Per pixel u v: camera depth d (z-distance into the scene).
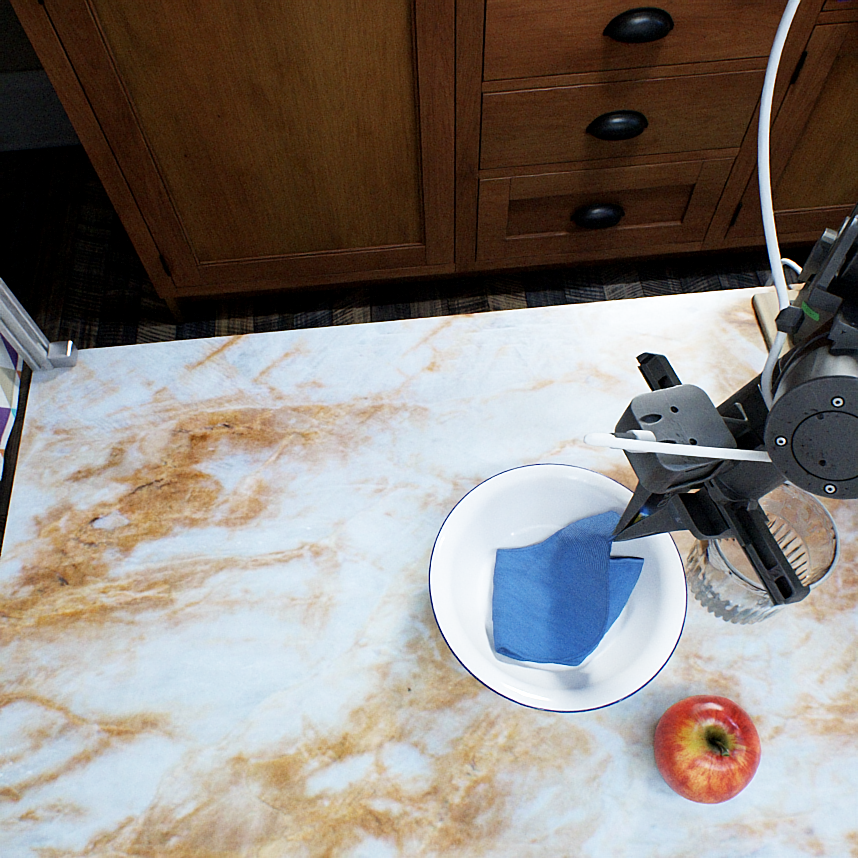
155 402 0.717
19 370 0.734
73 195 1.942
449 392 0.711
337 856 0.540
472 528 0.618
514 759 0.565
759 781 0.552
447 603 0.581
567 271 1.777
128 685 0.598
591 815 0.546
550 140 1.371
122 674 0.602
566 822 0.545
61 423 0.710
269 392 0.717
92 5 1.103
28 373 1.697
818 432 0.368
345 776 0.563
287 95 1.259
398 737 0.574
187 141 1.319
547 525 0.643
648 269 1.772
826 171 1.501
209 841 0.547
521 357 0.726
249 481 0.676
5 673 0.606
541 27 1.186
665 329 0.735
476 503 0.616
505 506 0.630
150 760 0.573
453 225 1.530
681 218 1.578
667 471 0.403
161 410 0.712
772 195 1.537
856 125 1.410
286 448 0.690
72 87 1.206
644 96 1.308
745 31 1.220
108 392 0.723
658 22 1.177
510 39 1.198
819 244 0.615
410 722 0.579
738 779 0.504
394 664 0.599
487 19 1.167
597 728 0.573
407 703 0.585
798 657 0.591
